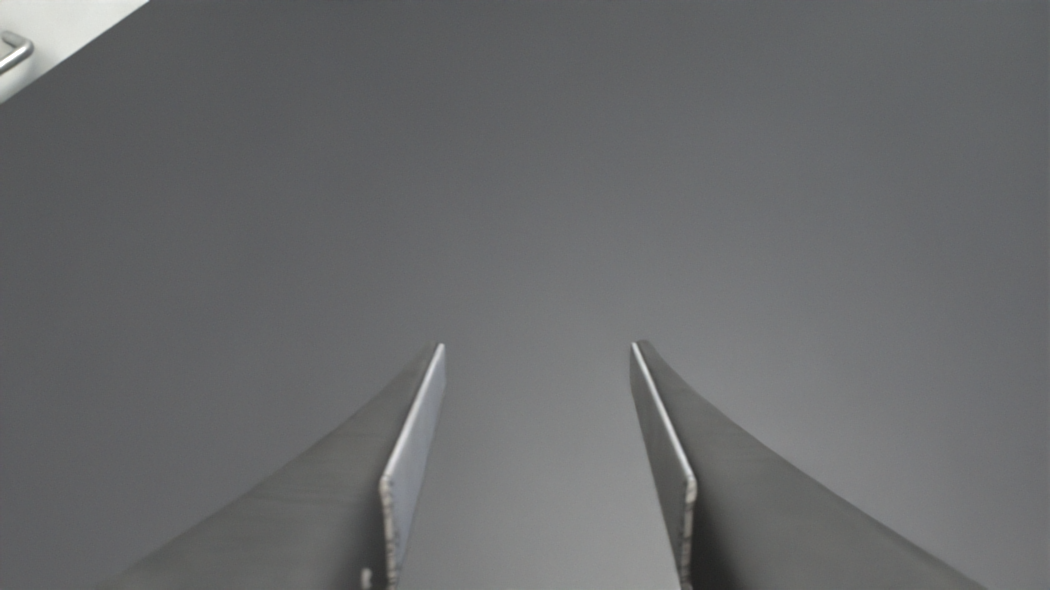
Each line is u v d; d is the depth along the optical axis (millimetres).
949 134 527
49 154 540
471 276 459
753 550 88
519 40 611
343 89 577
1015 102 546
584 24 622
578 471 379
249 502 99
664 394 138
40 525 369
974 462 376
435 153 529
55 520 371
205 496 376
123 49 618
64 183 521
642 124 542
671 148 526
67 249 482
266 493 101
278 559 86
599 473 378
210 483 381
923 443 383
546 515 366
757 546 88
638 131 538
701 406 131
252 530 92
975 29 603
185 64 603
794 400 401
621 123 544
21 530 368
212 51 613
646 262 462
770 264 459
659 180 506
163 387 416
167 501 375
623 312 439
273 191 510
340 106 565
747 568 86
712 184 503
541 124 545
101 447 395
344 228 487
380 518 106
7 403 413
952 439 384
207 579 82
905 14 618
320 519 94
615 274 457
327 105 566
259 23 636
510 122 548
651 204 493
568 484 375
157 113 565
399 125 549
